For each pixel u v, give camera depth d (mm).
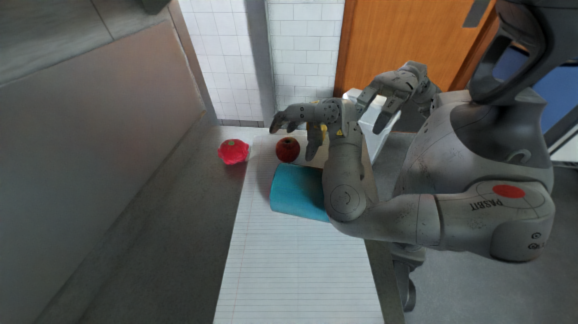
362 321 327
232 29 1561
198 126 641
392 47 1565
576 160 1531
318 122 410
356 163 325
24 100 263
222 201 495
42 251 291
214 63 1763
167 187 521
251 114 2092
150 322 331
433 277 1155
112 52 371
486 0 1315
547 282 1127
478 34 1449
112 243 383
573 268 1174
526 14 196
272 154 610
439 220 245
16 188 261
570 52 192
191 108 618
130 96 413
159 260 400
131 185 429
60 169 306
